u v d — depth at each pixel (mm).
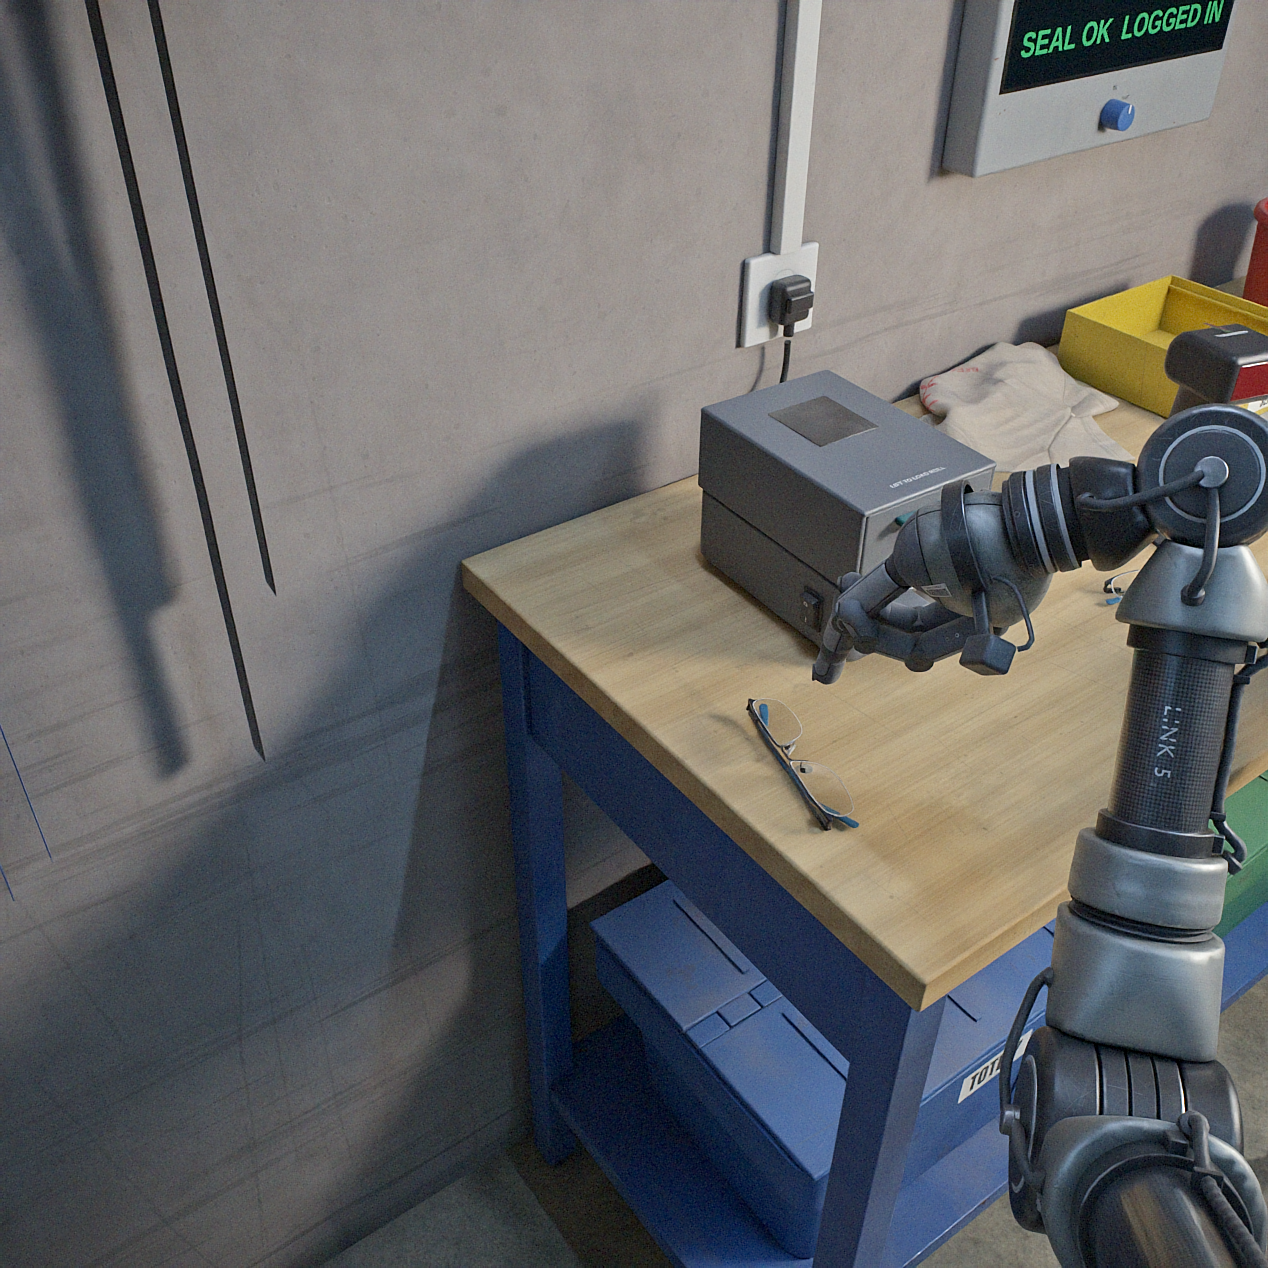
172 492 907
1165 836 639
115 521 892
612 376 1100
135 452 876
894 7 1083
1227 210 1558
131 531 903
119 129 719
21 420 819
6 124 731
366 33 828
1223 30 1298
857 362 1284
